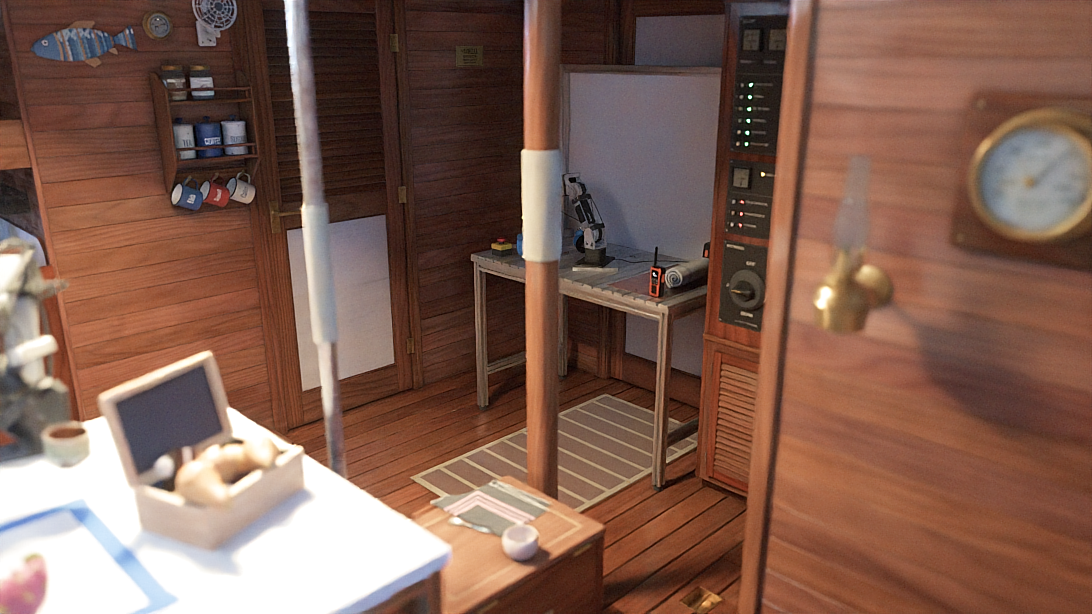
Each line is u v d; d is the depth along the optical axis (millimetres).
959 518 1561
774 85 2680
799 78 1583
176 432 1580
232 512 1465
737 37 2741
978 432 1500
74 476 1684
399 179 3931
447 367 4415
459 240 4278
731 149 2847
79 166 2944
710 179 3519
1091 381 1351
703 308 3228
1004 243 1381
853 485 1706
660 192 3725
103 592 1327
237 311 3493
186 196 3133
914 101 1453
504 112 4303
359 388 4037
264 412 3691
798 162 1626
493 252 3773
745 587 1958
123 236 3102
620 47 3895
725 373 3060
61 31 2806
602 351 4374
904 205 1505
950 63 1398
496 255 3762
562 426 3853
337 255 3794
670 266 3584
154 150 3112
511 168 4425
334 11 3508
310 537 1476
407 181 3952
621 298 3195
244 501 1489
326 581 1355
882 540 1686
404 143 3892
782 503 1844
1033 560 1480
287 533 1488
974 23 1358
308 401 3845
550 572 2075
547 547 2113
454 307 4356
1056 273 1353
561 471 3445
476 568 2028
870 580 1726
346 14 3569
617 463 3512
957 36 1381
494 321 4589
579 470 3453
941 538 1595
